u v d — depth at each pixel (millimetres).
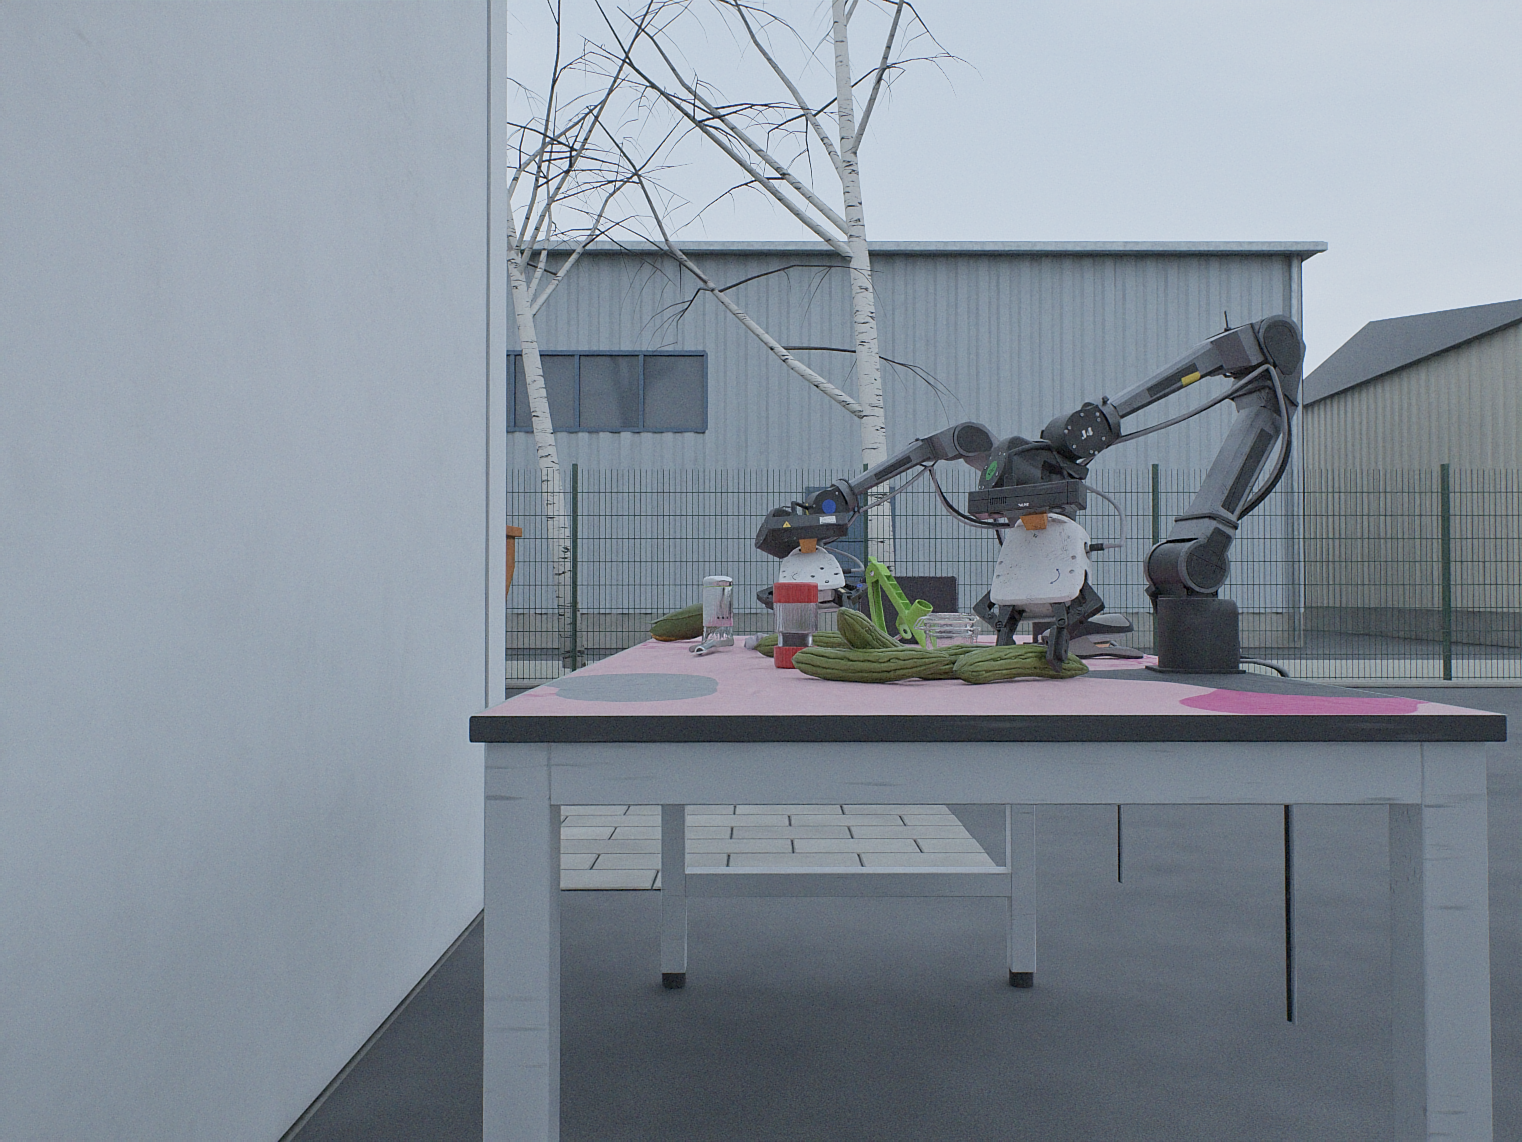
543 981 871
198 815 1435
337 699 1902
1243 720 868
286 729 1699
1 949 1066
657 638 2113
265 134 1630
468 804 2748
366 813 2041
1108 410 1293
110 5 1245
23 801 1097
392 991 2186
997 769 876
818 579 1721
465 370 2722
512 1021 870
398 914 2221
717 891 2342
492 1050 869
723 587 1940
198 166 1437
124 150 1271
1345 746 878
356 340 1992
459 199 2671
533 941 871
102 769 1227
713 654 1696
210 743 1466
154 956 1332
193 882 1423
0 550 1064
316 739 1813
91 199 1209
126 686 1273
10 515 1078
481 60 2883
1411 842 893
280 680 1678
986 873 2346
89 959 1204
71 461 1173
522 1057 870
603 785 874
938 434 1874
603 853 3506
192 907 1420
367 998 2048
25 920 1100
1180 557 1301
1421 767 880
